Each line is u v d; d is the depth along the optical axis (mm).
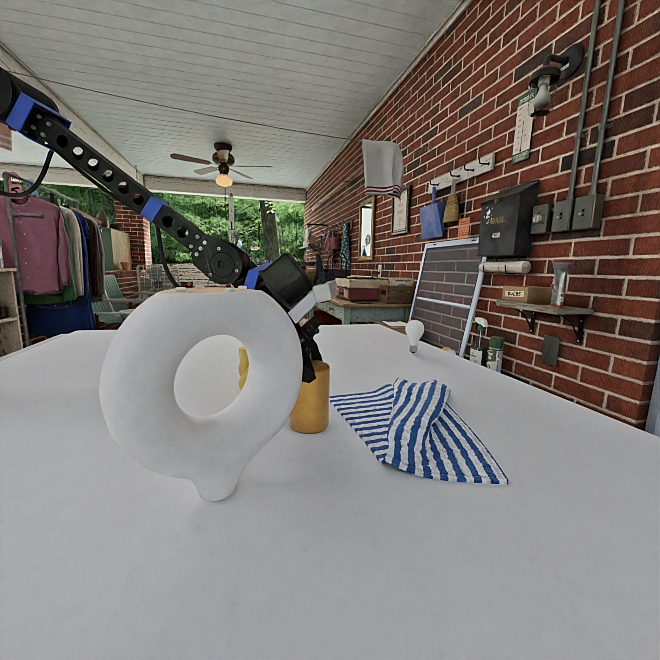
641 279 1111
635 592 285
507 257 1668
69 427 544
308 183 6217
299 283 514
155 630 246
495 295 1751
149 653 231
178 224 512
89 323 2642
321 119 3530
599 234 1238
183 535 333
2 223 2130
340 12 2050
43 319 2561
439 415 578
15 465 439
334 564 304
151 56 2533
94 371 827
